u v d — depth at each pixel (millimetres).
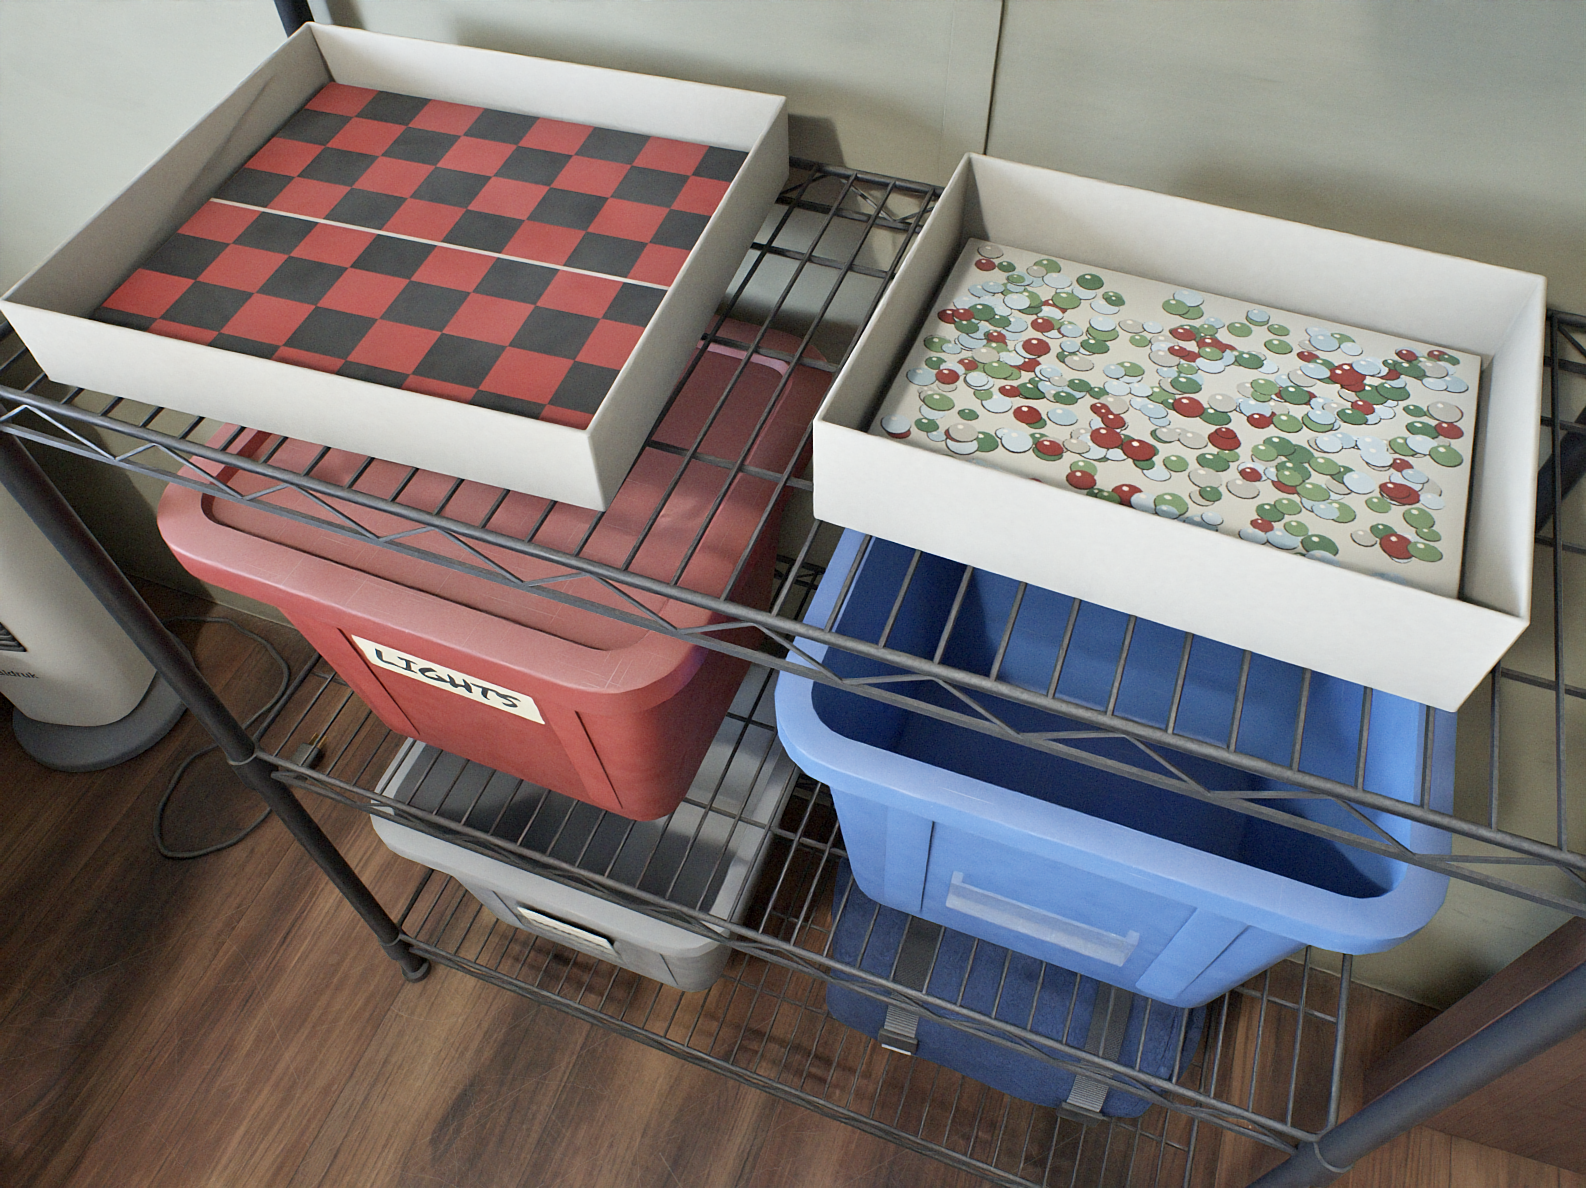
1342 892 580
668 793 766
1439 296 509
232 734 809
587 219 587
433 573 625
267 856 1283
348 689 1413
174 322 545
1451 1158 1081
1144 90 570
